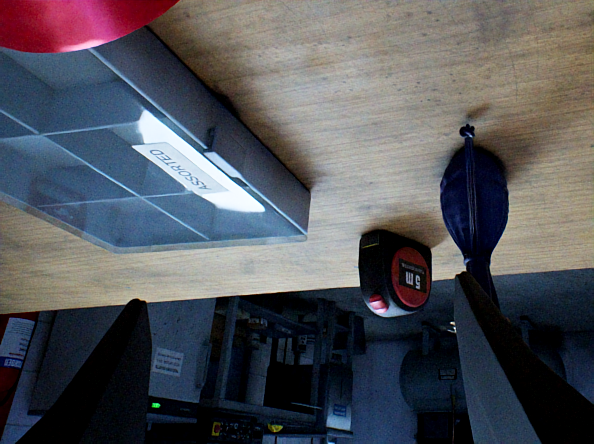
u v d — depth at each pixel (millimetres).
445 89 355
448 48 321
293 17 302
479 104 368
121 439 104
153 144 334
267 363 4762
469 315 119
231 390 4310
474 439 120
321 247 611
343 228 562
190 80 340
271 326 4021
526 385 98
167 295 797
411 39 315
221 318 3793
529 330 4996
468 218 412
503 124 389
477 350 115
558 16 296
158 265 679
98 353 105
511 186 472
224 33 314
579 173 449
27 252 648
